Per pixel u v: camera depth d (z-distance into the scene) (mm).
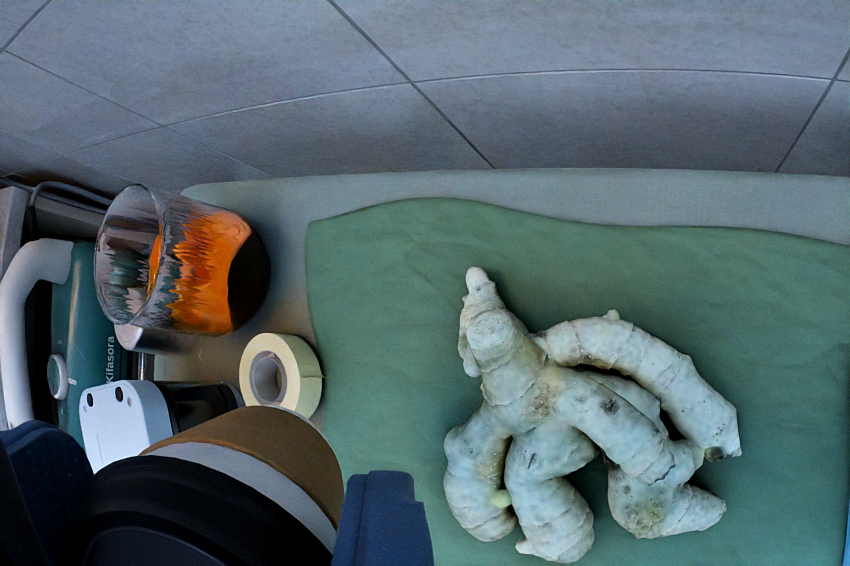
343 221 304
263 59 274
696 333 238
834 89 243
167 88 305
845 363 212
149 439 218
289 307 307
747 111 296
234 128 390
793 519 203
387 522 65
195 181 571
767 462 215
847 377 210
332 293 298
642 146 382
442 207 286
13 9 164
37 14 179
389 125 379
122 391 229
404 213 293
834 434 206
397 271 289
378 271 292
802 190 234
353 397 283
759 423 221
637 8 210
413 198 293
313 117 367
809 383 216
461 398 266
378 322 287
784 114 289
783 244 231
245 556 63
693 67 255
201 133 400
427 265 284
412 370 276
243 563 62
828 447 206
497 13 227
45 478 63
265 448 103
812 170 378
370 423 278
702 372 234
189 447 88
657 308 246
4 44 196
